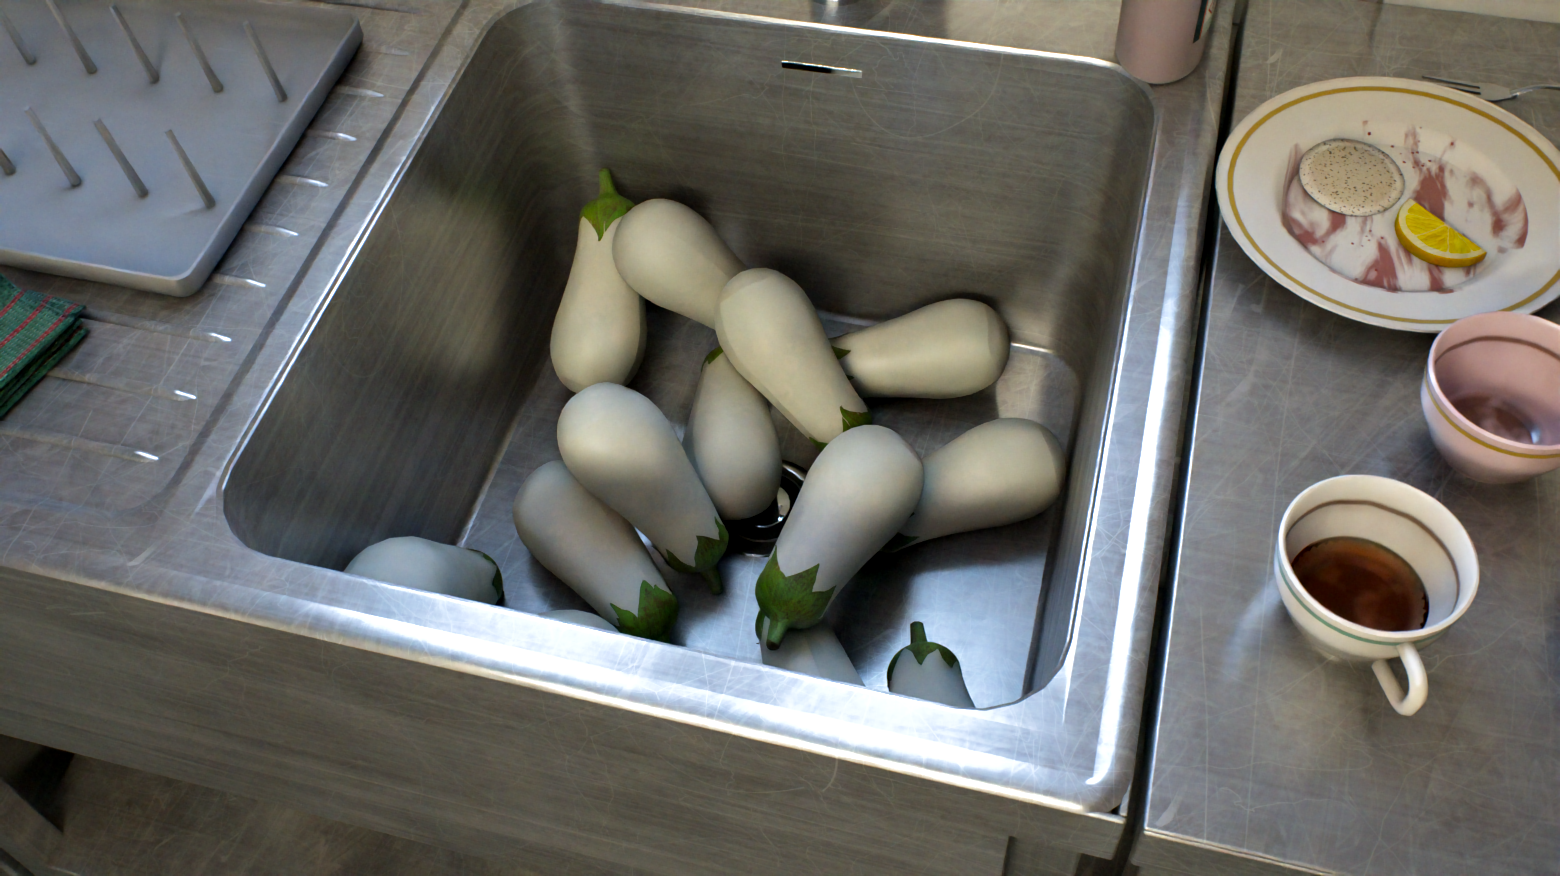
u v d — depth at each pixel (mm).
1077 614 737
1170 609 739
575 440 1005
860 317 1232
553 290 1237
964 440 1073
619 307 1151
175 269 923
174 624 797
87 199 967
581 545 1042
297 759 938
